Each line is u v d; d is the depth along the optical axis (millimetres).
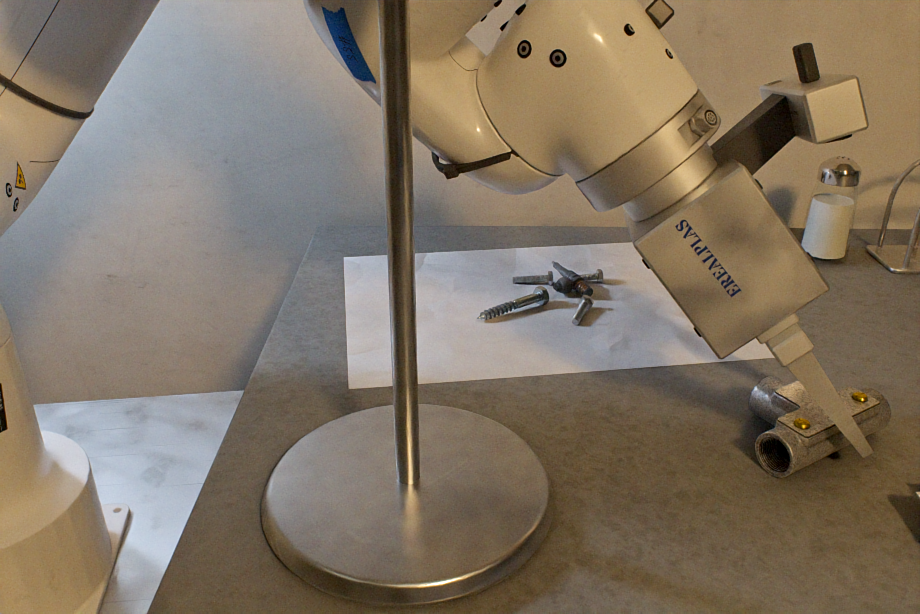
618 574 362
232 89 713
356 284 636
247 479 421
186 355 839
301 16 684
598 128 378
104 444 635
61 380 855
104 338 831
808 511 399
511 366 524
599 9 365
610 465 433
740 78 705
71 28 447
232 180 751
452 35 378
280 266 792
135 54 699
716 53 695
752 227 375
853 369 521
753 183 369
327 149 737
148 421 664
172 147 737
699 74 703
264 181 752
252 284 801
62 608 466
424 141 414
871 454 440
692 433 459
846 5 675
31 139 468
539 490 396
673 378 512
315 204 762
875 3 674
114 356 840
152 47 696
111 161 744
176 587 354
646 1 676
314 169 746
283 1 678
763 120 389
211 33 691
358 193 756
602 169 391
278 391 498
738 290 385
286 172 748
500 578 354
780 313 386
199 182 752
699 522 392
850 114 353
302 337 559
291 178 750
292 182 752
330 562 352
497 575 353
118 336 829
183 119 725
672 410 479
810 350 380
